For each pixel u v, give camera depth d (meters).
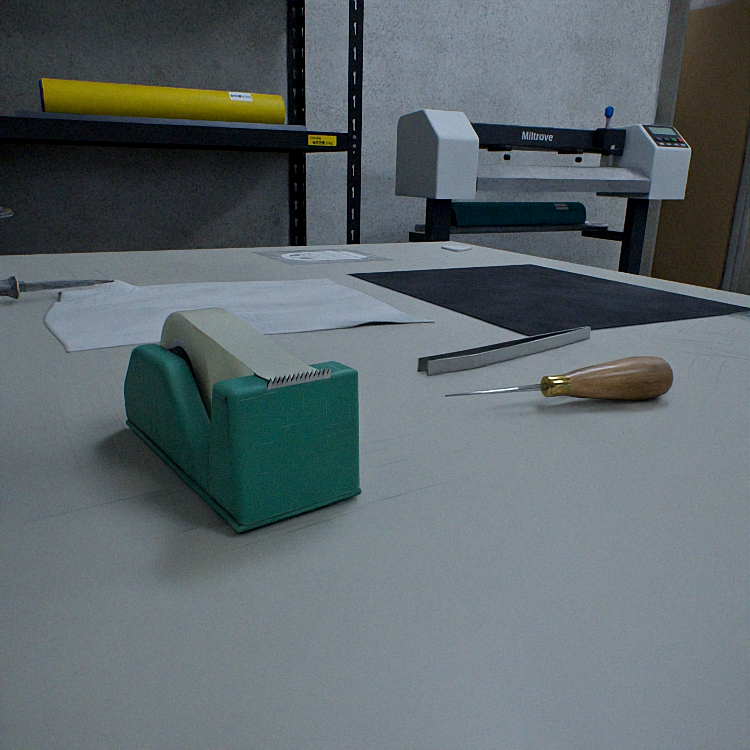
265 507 0.201
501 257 0.874
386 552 0.193
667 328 0.486
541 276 0.713
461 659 0.151
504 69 2.154
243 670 0.146
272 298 0.560
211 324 0.238
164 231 1.819
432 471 0.246
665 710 0.138
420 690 0.142
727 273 4.884
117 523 0.205
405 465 0.250
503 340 0.441
